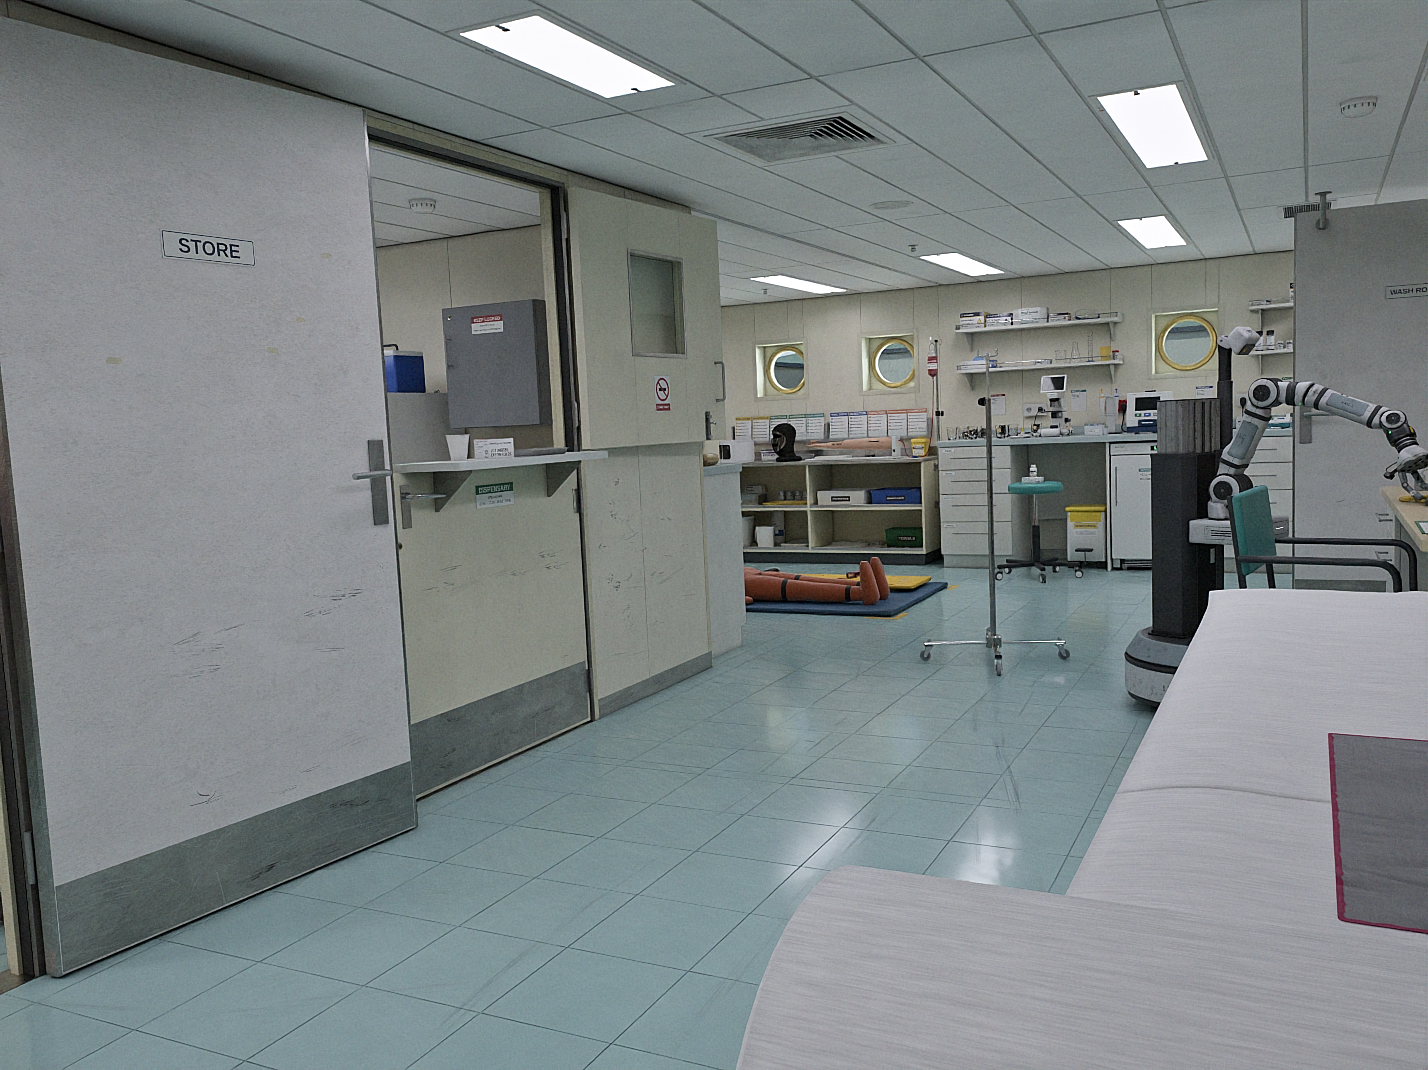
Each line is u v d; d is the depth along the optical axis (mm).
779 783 3551
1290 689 1139
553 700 4174
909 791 3421
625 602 4607
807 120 3667
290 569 2925
